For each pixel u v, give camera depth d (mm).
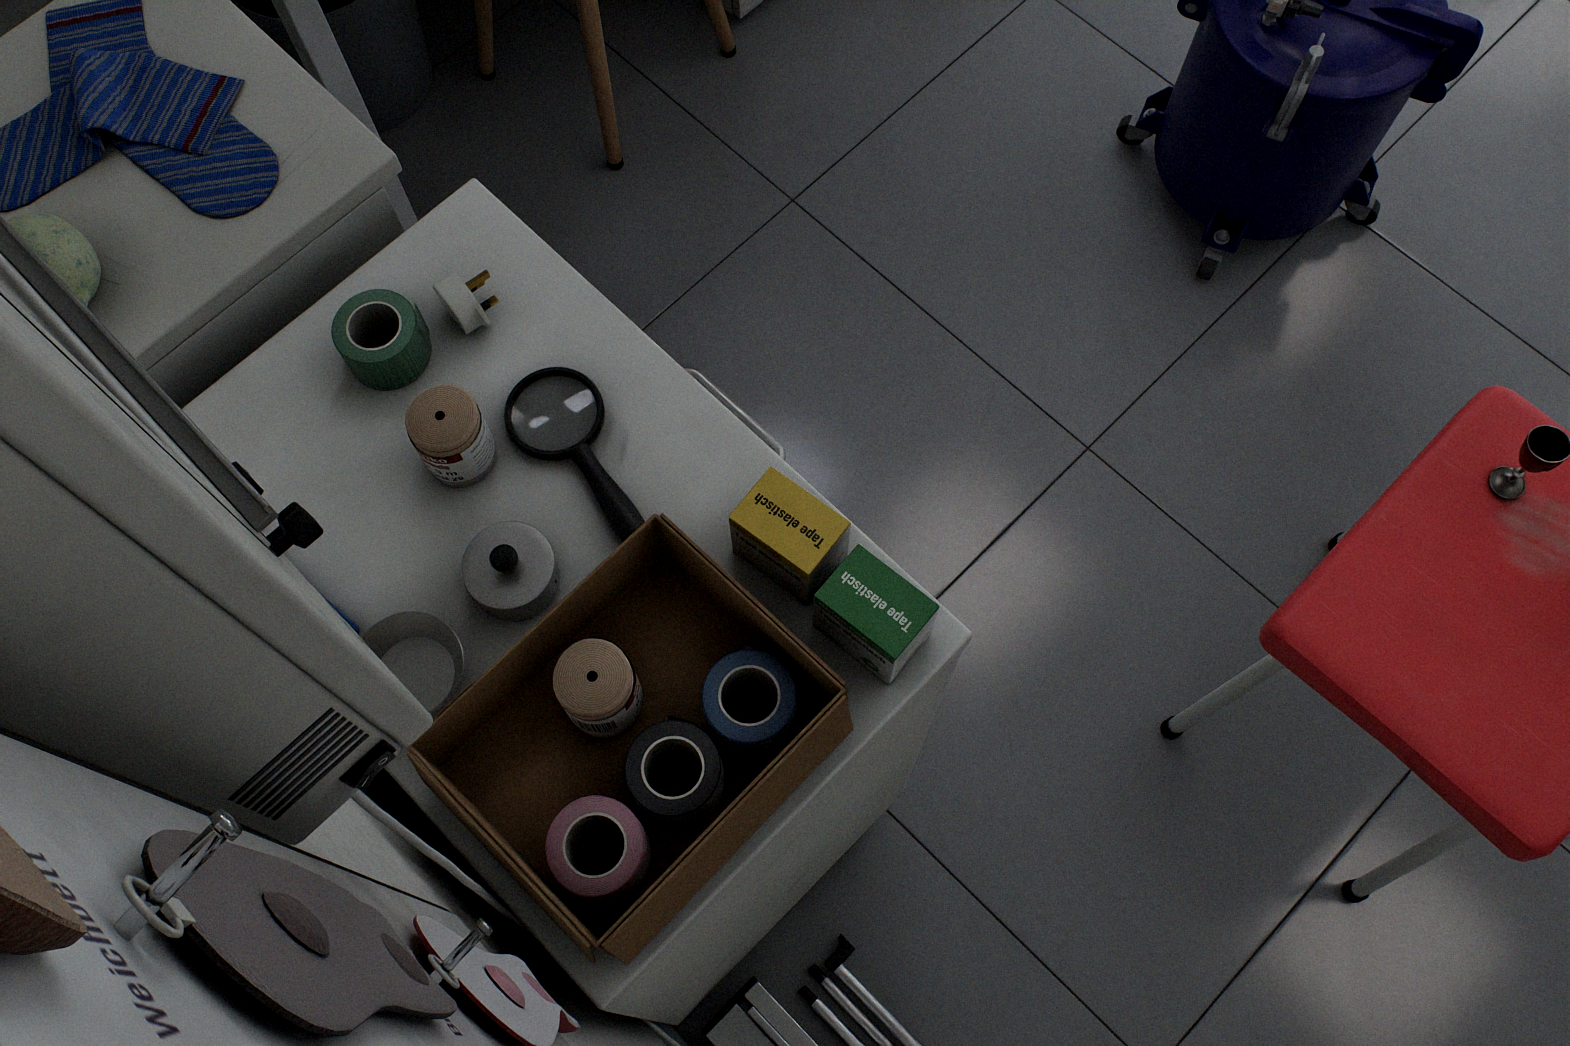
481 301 1203
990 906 1764
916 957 1744
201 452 616
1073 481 1972
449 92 2242
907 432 2006
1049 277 2093
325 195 1199
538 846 1029
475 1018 601
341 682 540
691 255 2121
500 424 1160
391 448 1154
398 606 1104
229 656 462
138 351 1147
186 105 1228
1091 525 1948
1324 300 2069
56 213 1198
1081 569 1924
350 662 534
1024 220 2131
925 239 2122
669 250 2125
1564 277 2074
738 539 1073
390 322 1177
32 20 1275
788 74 2240
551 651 1066
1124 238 2115
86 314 634
